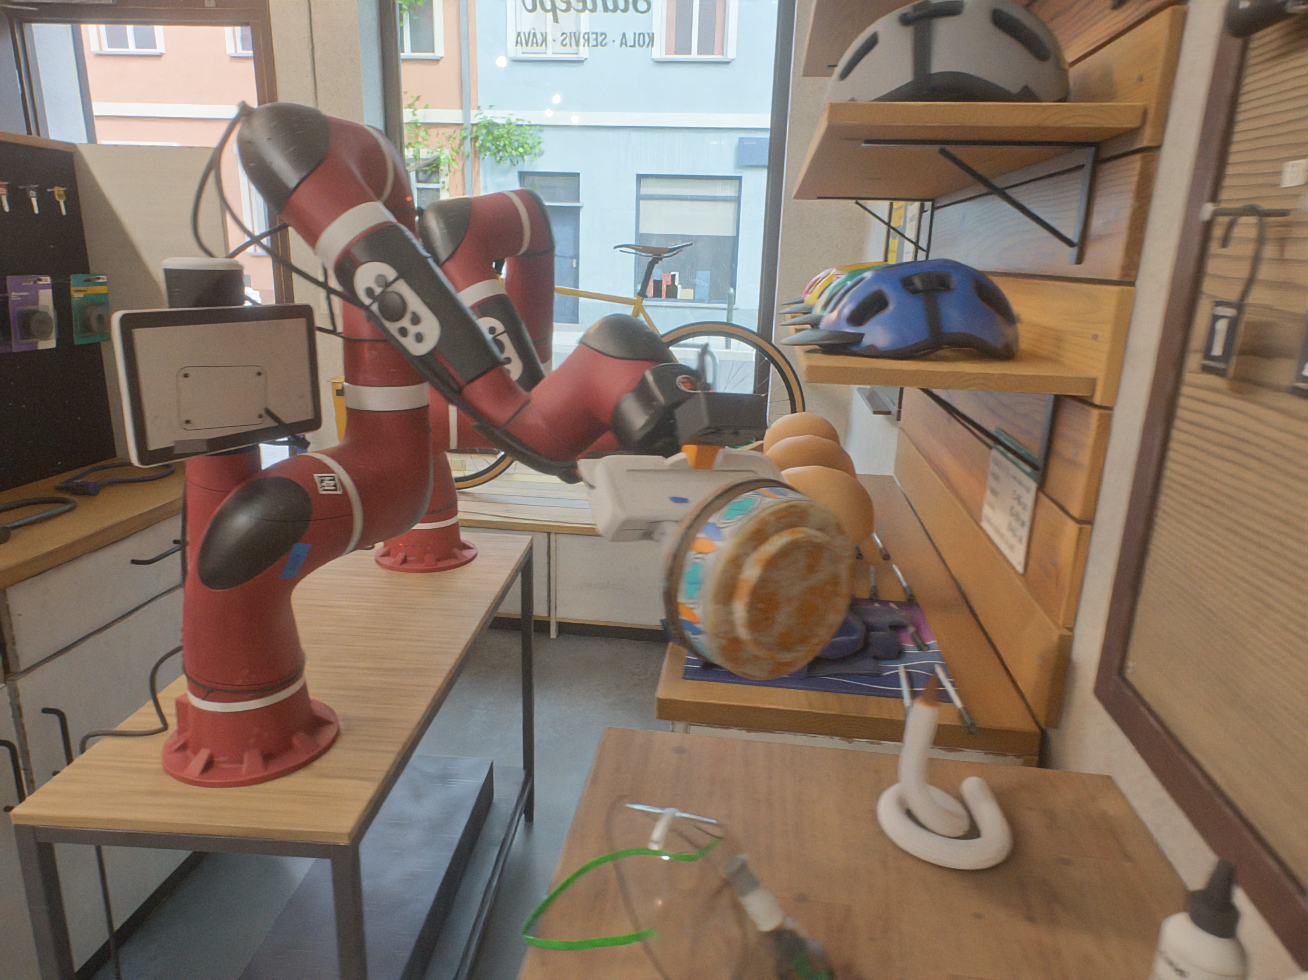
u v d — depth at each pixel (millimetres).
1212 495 665
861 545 1641
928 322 971
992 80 896
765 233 3643
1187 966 527
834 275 1483
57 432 1858
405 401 1123
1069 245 986
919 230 2063
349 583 1680
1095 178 955
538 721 2639
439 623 1514
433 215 1340
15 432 1755
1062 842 754
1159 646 733
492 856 1828
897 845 742
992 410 1311
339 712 1218
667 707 1062
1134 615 783
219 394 989
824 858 723
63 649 1511
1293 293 582
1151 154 843
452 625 1508
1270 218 614
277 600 1029
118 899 1677
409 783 1897
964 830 727
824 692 1081
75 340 1795
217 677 1041
